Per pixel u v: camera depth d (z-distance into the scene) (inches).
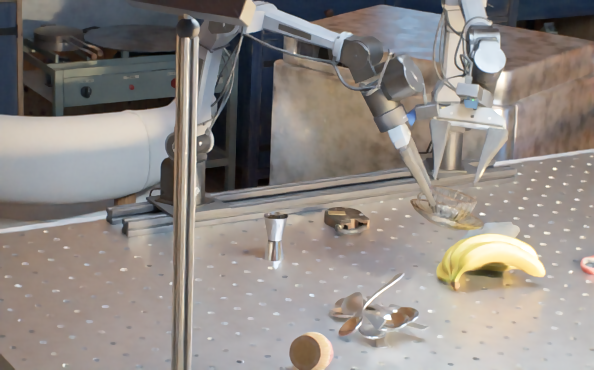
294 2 232.12
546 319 107.04
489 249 110.42
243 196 127.00
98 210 177.44
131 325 102.99
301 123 171.44
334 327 104.12
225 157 234.56
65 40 221.69
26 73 233.76
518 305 109.29
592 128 176.49
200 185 122.18
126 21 244.57
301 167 172.77
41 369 95.86
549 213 129.14
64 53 242.44
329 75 168.53
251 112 233.78
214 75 119.51
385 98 111.19
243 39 233.86
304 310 107.12
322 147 170.07
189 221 75.74
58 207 176.44
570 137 172.08
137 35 233.37
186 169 75.00
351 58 111.42
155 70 238.11
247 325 103.82
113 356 98.15
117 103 249.21
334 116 168.05
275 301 108.09
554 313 108.15
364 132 166.06
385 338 102.24
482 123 115.44
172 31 237.09
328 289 110.67
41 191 168.56
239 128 238.42
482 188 134.92
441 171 133.99
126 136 170.68
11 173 167.54
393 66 110.19
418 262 116.70
